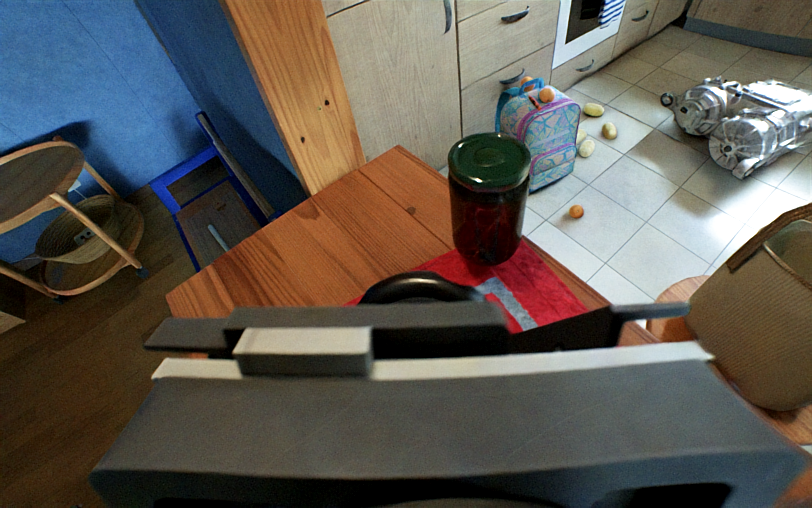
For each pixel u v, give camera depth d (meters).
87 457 1.235
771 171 1.569
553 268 0.480
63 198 1.290
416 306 0.072
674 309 0.076
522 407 0.055
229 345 0.069
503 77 1.588
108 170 1.861
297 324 0.068
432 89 1.388
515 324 0.440
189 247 1.353
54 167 1.415
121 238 1.697
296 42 0.448
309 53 0.468
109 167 1.856
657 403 0.054
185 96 1.901
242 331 0.067
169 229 1.872
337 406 0.057
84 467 1.216
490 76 1.535
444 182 0.592
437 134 1.560
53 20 1.413
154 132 1.906
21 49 1.409
